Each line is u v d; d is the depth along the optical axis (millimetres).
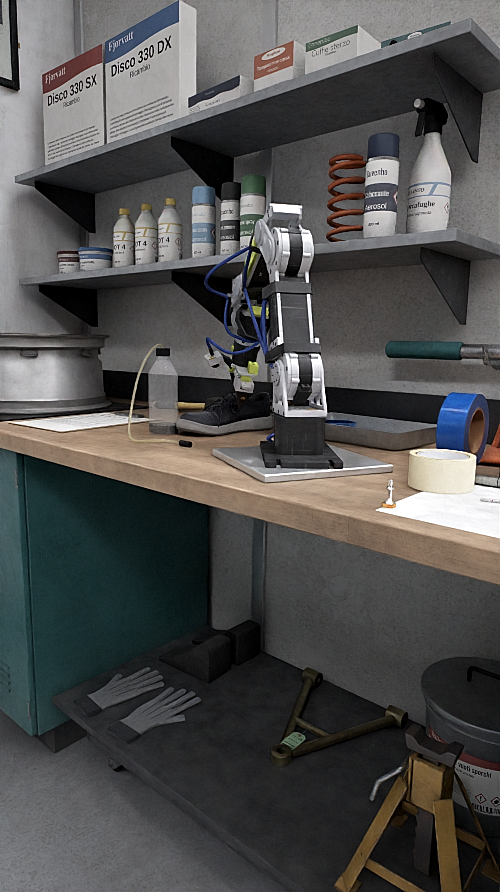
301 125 1443
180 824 1380
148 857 1289
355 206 1486
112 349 2230
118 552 1680
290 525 820
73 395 1733
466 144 1211
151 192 1984
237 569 1920
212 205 1591
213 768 1319
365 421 1444
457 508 790
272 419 1527
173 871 1256
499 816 1129
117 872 1251
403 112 1349
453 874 939
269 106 1330
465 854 1104
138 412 1774
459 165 1304
